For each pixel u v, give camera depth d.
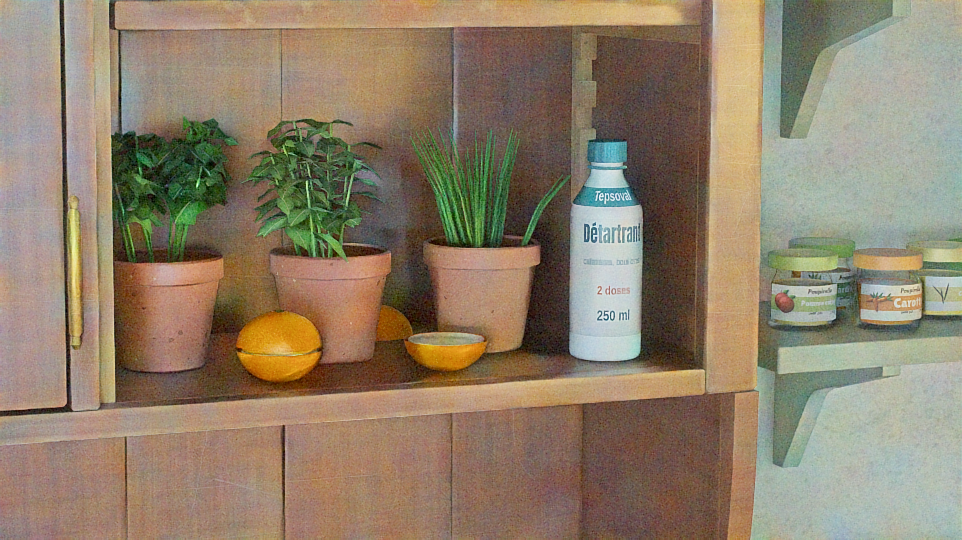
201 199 1.742
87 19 1.549
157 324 1.710
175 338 1.717
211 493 1.916
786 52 2.090
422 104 1.940
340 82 1.912
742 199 1.745
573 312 1.786
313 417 1.643
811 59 2.049
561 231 2.001
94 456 1.876
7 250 1.549
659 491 1.896
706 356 1.753
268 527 1.938
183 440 1.902
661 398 1.885
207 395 1.639
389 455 1.970
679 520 1.864
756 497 2.151
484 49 1.954
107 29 1.577
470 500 2.002
